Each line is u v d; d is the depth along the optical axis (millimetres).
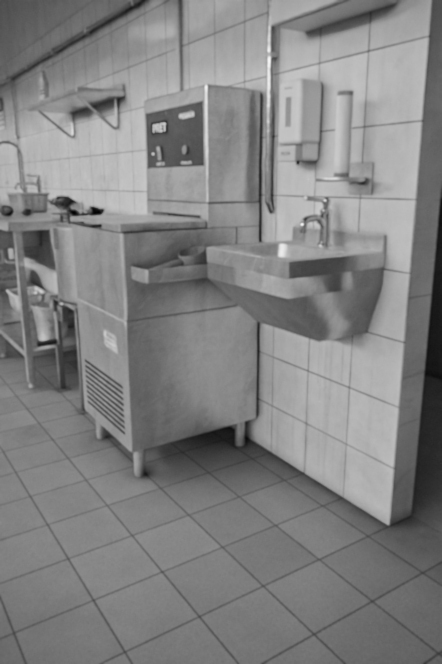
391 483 1746
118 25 2862
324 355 1919
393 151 1564
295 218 1944
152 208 2312
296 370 2057
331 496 1949
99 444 2342
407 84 1496
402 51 1494
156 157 2218
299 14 1595
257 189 2059
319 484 2027
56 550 1670
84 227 2079
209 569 1585
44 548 1679
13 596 1485
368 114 1618
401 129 1532
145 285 1894
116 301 1922
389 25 1517
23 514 1851
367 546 1682
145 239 1859
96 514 1849
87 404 2347
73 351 3625
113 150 3130
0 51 4797
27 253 4316
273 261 1498
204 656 1295
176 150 2081
